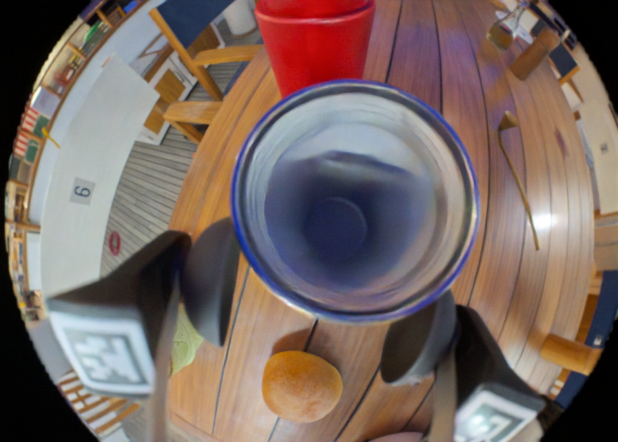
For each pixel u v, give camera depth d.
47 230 0.117
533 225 0.134
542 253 0.172
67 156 0.140
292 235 0.118
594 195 0.603
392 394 0.162
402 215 0.096
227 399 0.168
